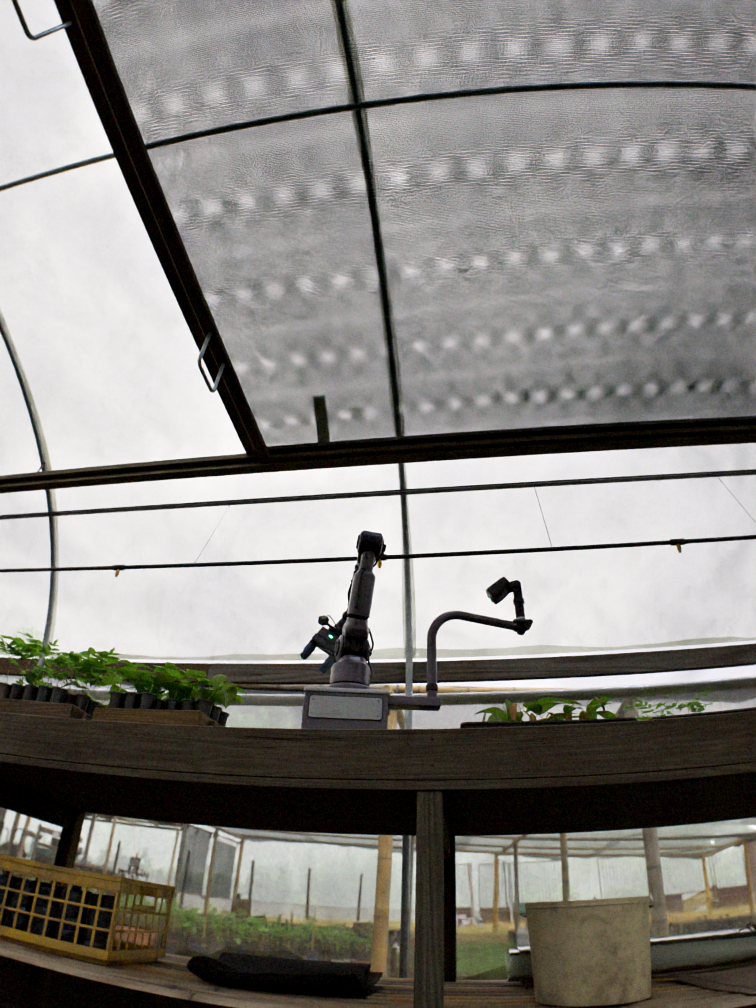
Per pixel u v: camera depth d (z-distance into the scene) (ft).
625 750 3.487
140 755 3.893
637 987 2.941
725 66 3.497
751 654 6.371
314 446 6.946
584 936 3.124
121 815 5.766
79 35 3.441
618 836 32.830
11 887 3.911
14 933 3.517
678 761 3.384
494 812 4.194
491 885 69.538
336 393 6.147
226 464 7.172
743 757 3.318
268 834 42.124
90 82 3.731
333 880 67.893
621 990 2.909
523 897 67.538
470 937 34.268
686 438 6.298
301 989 3.542
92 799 4.978
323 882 67.018
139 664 4.766
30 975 5.085
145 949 3.973
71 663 5.202
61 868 3.836
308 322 5.430
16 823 43.262
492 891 69.284
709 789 3.629
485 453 6.641
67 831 5.651
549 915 3.315
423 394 6.109
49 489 7.466
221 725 4.527
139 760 3.870
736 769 3.282
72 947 3.471
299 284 5.099
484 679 6.733
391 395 6.139
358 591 5.031
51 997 4.934
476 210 4.463
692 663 6.438
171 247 4.751
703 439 6.289
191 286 5.067
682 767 3.357
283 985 3.317
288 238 4.738
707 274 4.770
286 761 3.755
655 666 6.495
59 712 4.438
